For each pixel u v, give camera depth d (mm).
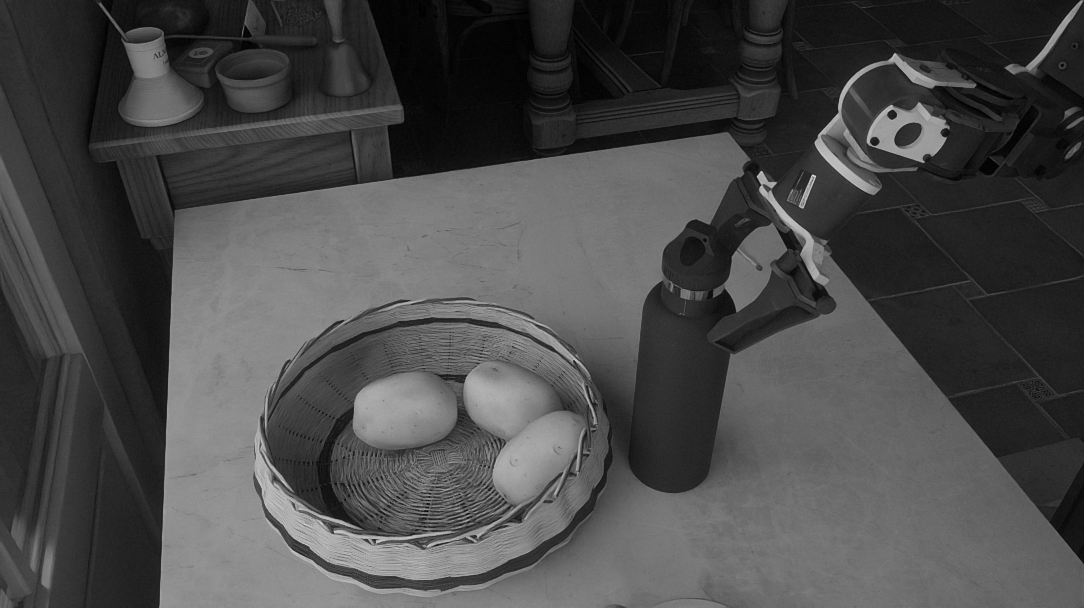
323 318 1007
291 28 1384
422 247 1103
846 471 852
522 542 731
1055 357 2023
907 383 936
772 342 981
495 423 834
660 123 2504
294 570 771
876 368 952
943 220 2405
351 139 1259
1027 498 829
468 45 3161
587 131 2459
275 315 1011
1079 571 773
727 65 3055
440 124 2514
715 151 1267
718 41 3190
